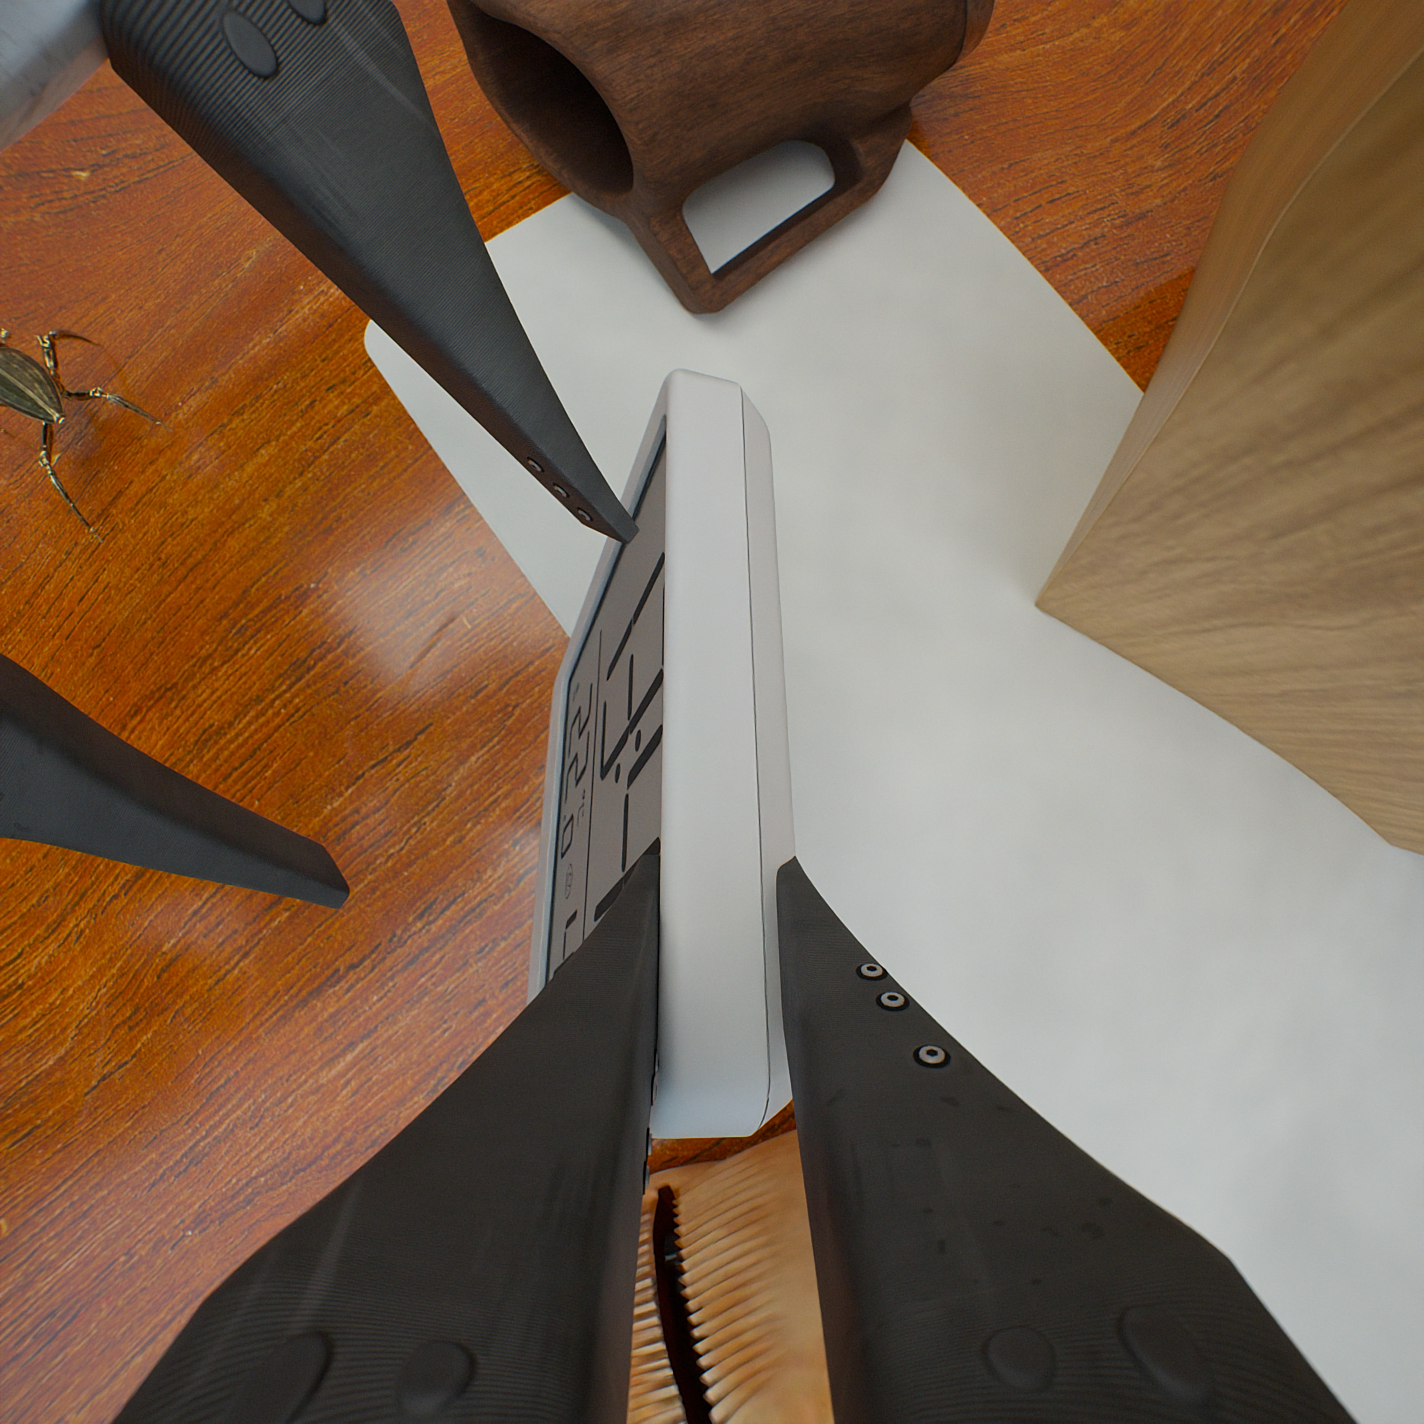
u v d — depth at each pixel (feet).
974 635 1.031
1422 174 0.236
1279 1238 0.920
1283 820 1.004
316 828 0.987
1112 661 1.029
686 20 0.744
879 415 1.070
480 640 1.023
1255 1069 0.956
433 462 1.055
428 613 1.027
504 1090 0.254
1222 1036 0.963
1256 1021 0.966
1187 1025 0.966
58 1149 0.915
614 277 1.092
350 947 0.968
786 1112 0.950
